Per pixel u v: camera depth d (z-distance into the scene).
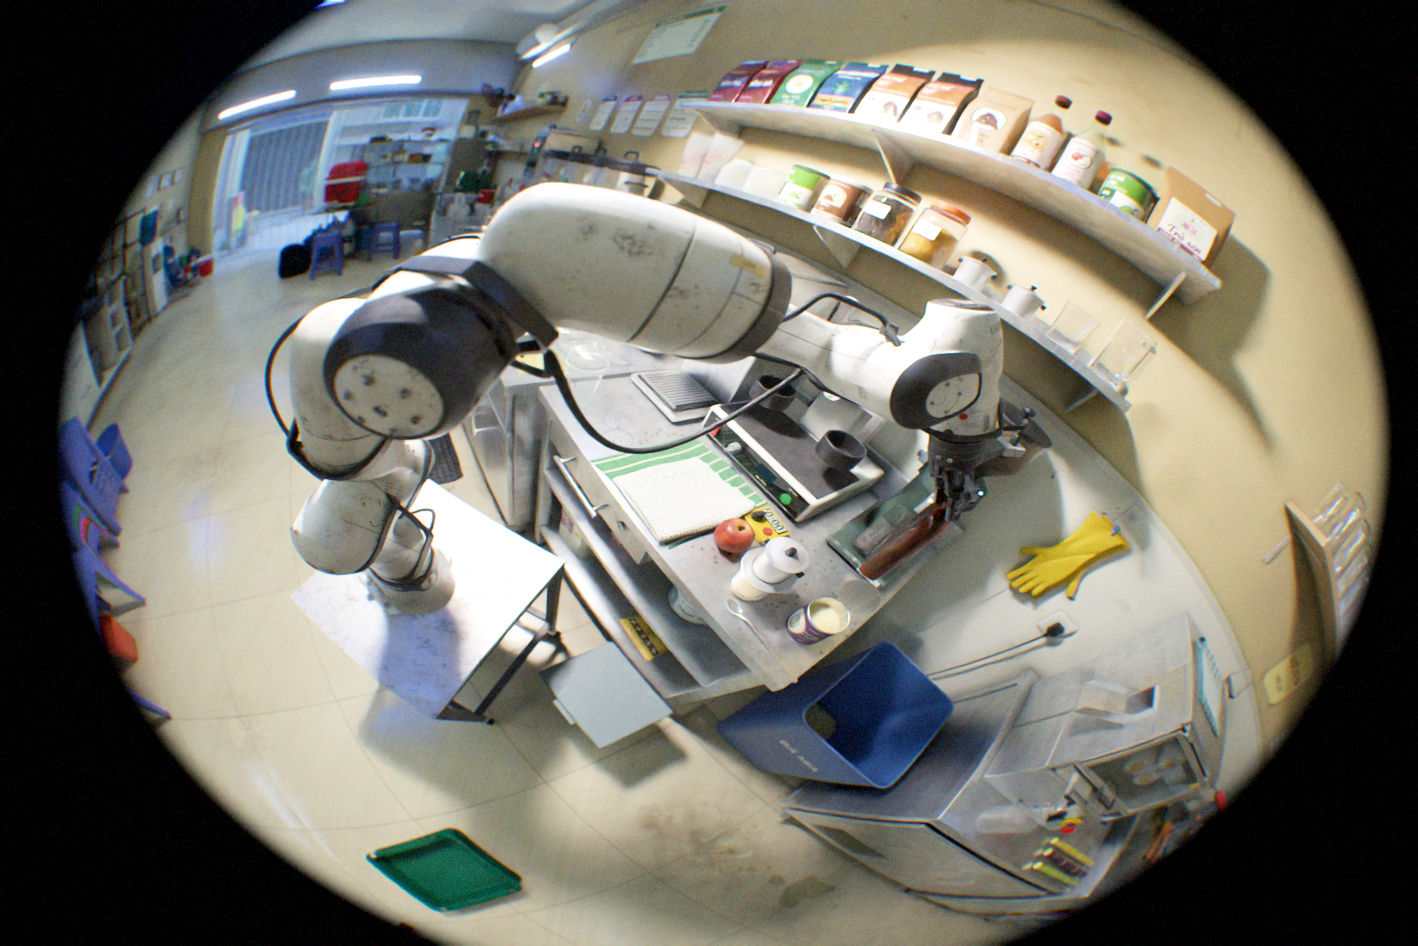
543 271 0.180
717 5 0.708
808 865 0.602
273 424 1.194
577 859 0.492
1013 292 0.547
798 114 0.632
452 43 1.436
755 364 0.938
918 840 0.382
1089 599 0.631
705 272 0.203
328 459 0.243
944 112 0.469
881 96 0.534
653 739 0.973
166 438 0.670
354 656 0.407
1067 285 0.568
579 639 1.193
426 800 0.485
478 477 1.559
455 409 0.187
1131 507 0.554
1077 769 0.298
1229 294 0.283
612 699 0.778
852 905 0.385
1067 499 0.667
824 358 0.410
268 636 0.609
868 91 0.558
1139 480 0.543
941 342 0.324
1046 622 0.709
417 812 0.426
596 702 0.757
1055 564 0.676
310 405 0.198
